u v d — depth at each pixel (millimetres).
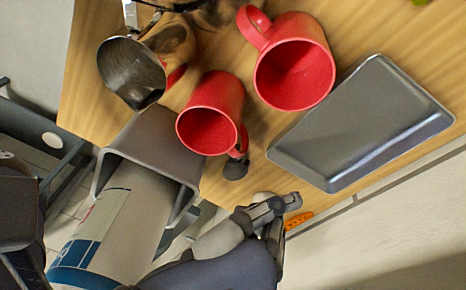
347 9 290
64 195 1663
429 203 368
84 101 440
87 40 363
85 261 251
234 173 467
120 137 339
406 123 372
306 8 296
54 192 1663
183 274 160
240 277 168
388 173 446
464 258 303
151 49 243
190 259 173
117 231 280
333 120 387
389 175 450
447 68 316
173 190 367
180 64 286
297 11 293
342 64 332
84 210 1742
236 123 309
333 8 291
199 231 1191
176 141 383
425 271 330
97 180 367
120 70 309
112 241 271
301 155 444
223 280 164
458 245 314
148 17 276
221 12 311
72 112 462
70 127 489
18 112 1546
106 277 249
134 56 343
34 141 1710
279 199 213
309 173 462
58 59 1410
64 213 1666
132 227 291
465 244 309
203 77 356
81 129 488
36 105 1670
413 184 404
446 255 320
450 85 329
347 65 332
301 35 231
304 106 277
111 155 369
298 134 415
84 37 361
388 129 383
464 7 273
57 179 1765
